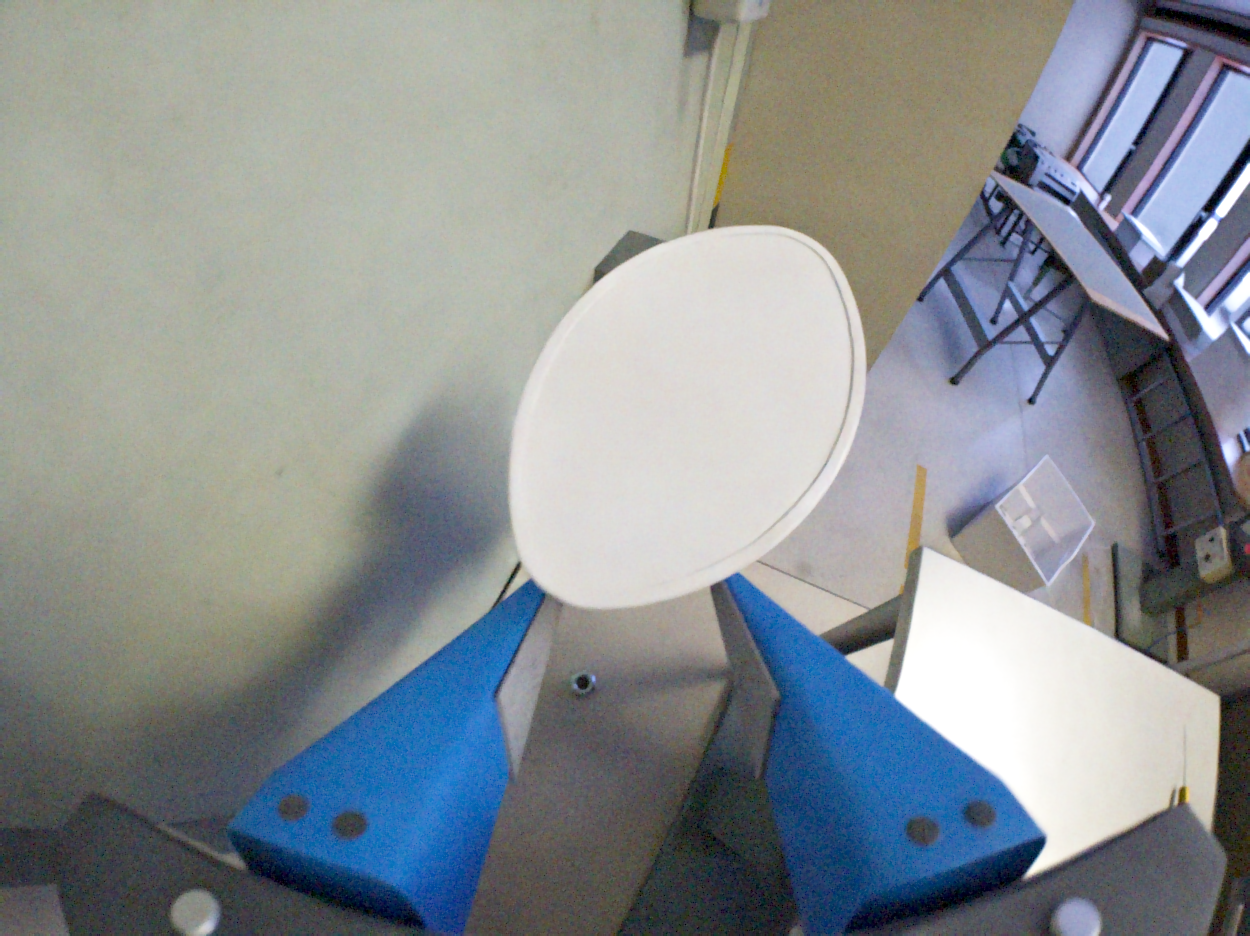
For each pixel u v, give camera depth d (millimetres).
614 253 375
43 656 67
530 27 156
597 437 104
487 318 253
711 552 97
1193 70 1116
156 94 55
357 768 53
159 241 77
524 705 94
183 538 117
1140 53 1746
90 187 52
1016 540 1218
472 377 266
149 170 65
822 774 56
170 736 121
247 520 144
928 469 1642
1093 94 2478
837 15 387
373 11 93
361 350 172
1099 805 137
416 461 245
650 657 460
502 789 77
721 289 114
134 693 103
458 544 341
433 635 358
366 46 100
